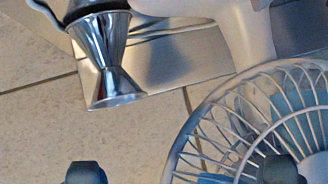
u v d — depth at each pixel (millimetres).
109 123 684
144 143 676
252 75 421
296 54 649
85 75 676
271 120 444
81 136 686
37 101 698
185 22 635
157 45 670
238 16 452
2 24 715
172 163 404
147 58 670
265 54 451
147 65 669
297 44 651
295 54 650
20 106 700
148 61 669
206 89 675
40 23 510
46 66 702
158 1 459
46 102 696
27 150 693
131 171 674
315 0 654
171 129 674
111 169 678
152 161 673
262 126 448
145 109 681
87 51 523
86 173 271
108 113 685
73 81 695
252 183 458
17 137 696
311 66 428
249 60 451
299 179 267
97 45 516
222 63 659
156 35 660
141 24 599
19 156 693
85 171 271
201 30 666
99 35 513
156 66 667
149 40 673
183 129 409
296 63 426
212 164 664
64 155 686
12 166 693
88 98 673
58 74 699
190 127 409
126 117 682
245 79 419
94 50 518
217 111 670
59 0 465
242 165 372
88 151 683
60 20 517
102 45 516
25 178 689
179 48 667
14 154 694
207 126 670
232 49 463
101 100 503
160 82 665
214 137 667
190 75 662
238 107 485
